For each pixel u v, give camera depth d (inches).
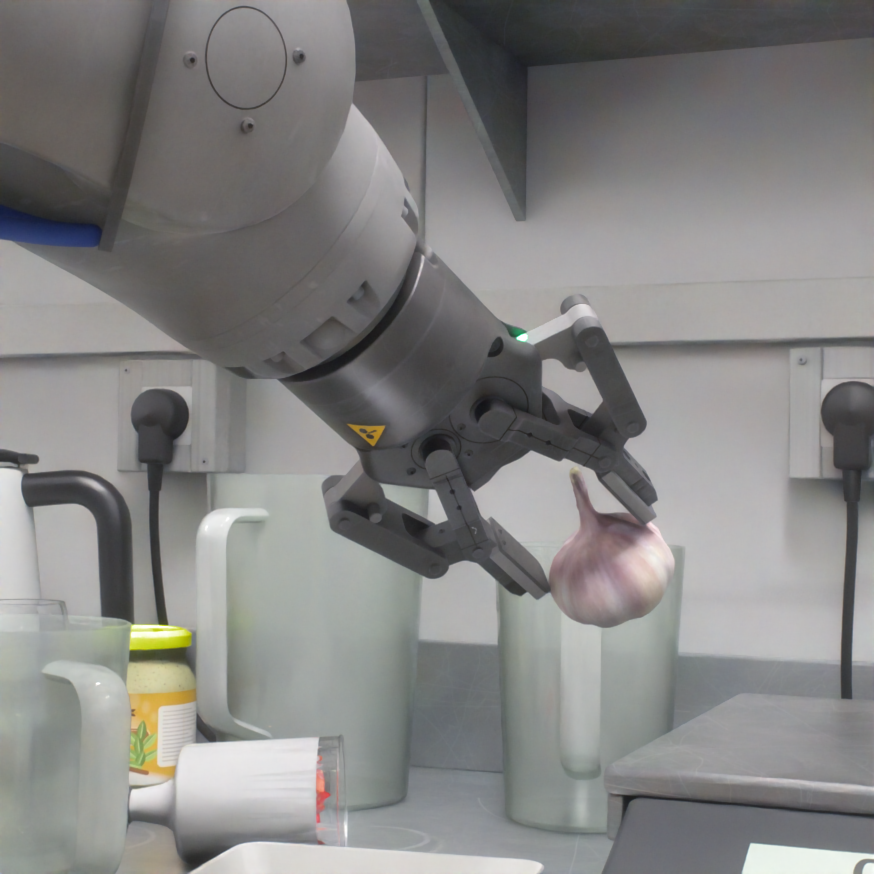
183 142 18.00
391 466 25.39
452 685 45.74
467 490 25.66
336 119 19.61
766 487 43.41
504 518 46.08
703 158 44.31
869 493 42.44
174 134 17.89
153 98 17.59
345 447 47.94
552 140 45.90
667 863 24.05
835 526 42.73
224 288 21.09
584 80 45.61
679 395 44.35
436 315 23.25
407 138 47.52
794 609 43.05
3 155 18.84
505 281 46.28
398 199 22.29
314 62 18.91
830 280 42.11
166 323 22.02
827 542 42.79
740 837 24.34
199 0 17.64
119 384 48.55
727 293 43.08
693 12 40.58
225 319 21.53
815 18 40.93
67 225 19.14
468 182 46.78
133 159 17.64
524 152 45.79
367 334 22.98
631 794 25.85
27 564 43.91
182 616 49.77
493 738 45.25
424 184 47.39
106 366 51.03
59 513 51.50
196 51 17.69
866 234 42.66
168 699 38.38
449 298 23.53
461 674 45.65
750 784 25.13
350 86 19.77
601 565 26.85
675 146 44.60
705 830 24.62
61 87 17.09
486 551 26.75
